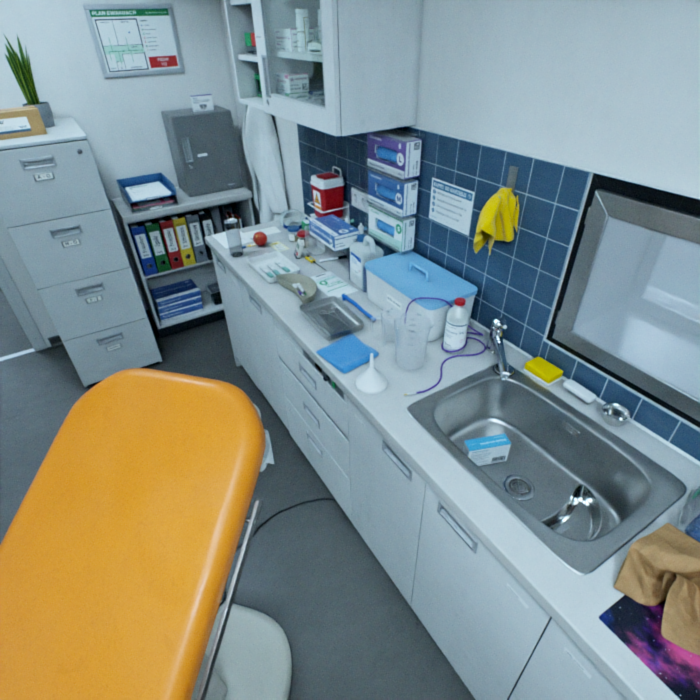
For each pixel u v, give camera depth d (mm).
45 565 975
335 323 1701
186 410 1101
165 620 895
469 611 1240
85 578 951
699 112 916
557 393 1366
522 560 953
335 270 2059
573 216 1215
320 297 1864
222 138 2817
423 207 1724
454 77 1409
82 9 2401
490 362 1494
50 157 2128
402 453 1226
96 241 2410
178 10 2615
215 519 972
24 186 2133
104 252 2457
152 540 966
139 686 850
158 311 3164
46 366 2980
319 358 1535
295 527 1999
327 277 1989
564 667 949
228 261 2162
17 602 949
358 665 1570
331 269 2068
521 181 1317
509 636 1100
